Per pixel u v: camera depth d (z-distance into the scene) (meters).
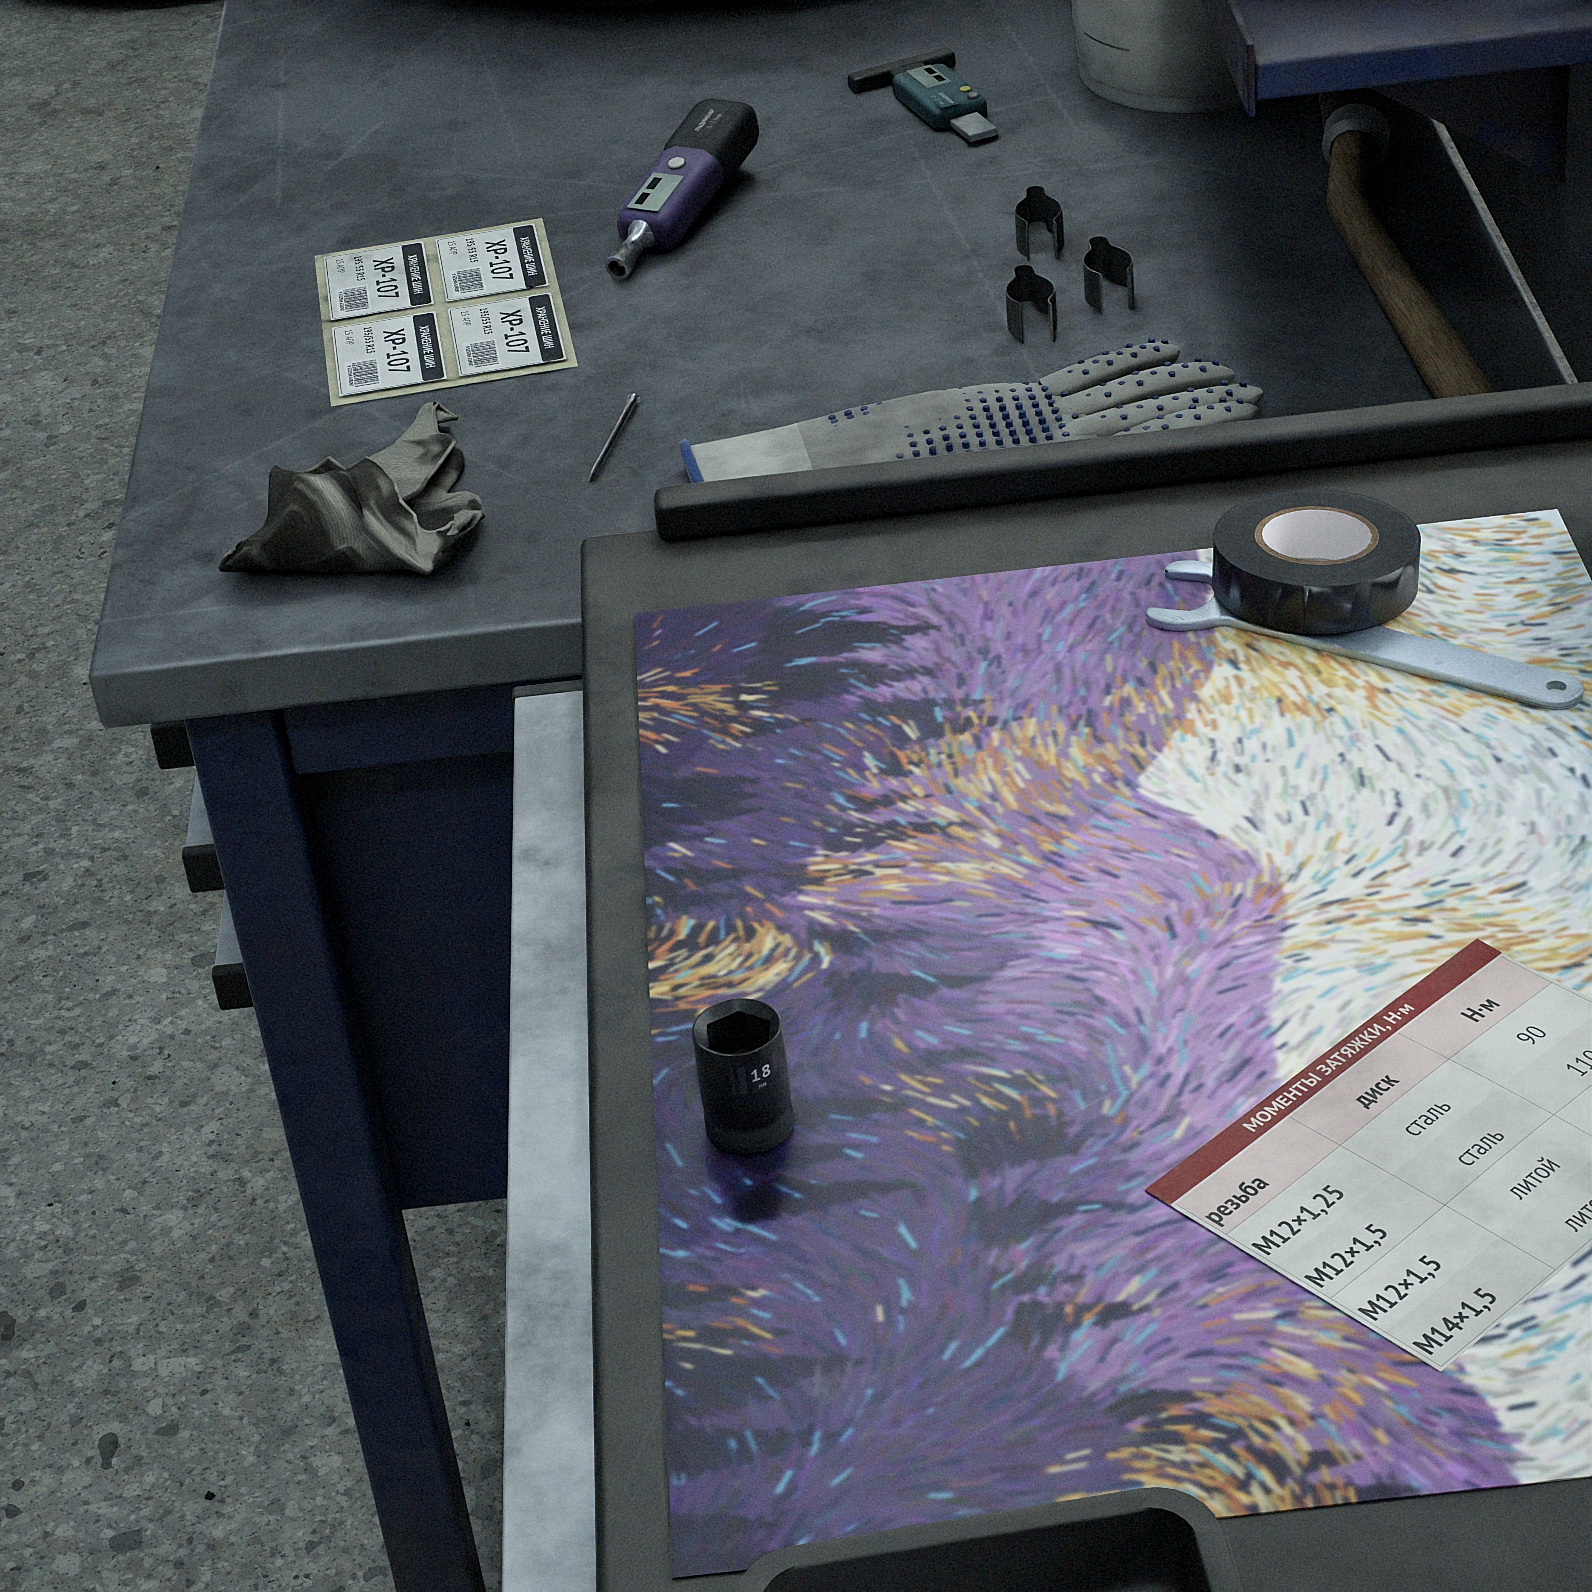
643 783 1.134
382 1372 1.652
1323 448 1.252
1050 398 1.466
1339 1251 0.921
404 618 1.395
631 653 1.201
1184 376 1.461
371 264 1.663
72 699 2.858
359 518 1.422
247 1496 2.094
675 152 1.667
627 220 1.638
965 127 1.714
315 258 1.677
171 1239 2.293
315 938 1.495
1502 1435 0.862
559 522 1.447
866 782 1.122
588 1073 1.021
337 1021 1.524
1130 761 1.117
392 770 1.492
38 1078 2.448
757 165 1.717
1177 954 1.033
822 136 1.738
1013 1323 0.911
